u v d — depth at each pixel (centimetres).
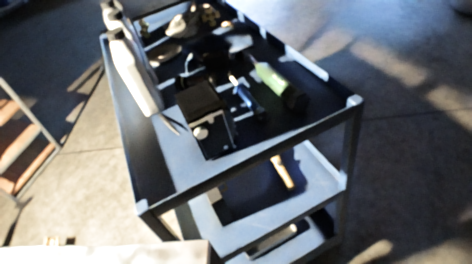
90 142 208.5
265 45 90.2
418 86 184.5
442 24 230.4
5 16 555.4
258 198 91.1
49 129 231.2
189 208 93.4
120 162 188.1
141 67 66.9
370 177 146.1
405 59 206.2
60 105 253.8
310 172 94.2
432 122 162.2
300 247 109.3
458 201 127.2
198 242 45.5
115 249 47.3
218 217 82.1
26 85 300.9
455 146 147.9
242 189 94.5
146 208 51.7
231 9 111.3
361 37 236.4
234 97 74.9
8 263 48.8
